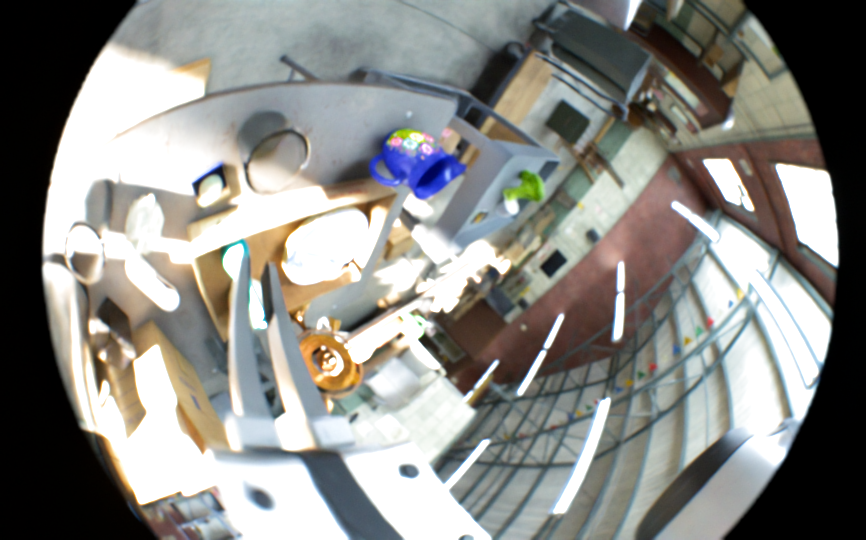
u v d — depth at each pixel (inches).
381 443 118.71
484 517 192.50
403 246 96.01
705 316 147.56
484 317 493.99
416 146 15.95
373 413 130.35
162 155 4.71
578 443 249.56
